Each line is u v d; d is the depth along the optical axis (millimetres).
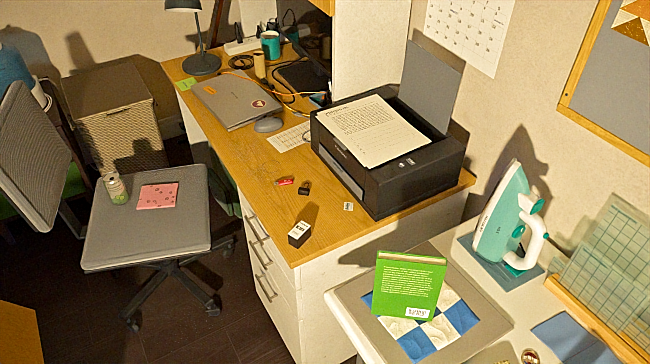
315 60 1755
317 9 1603
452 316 1104
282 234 1304
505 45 1210
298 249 1266
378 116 1430
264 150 1566
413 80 1427
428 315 1079
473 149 1458
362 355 1066
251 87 1798
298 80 1857
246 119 1650
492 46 1243
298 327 1479
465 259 1238
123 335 1894
